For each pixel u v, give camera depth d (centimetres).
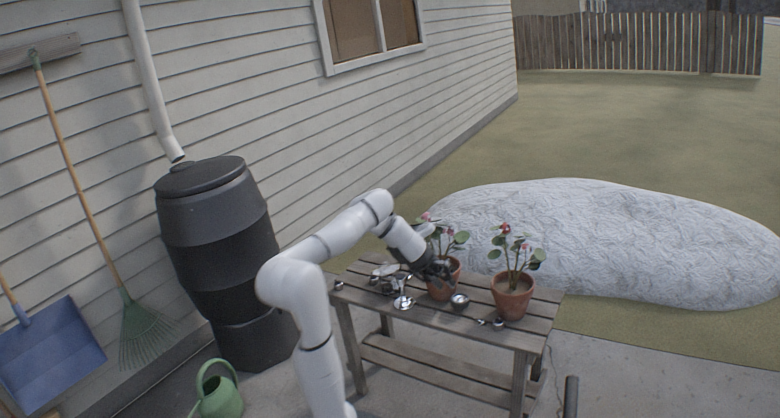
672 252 182.8
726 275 164.9
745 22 566.3
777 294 154.8
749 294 157.2
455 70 425.4
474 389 135.3
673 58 679.0
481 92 494.1
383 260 159.6
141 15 154.5
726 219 187.0
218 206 155.5
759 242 171.2
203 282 162.9
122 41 157.6
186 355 200.4
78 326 147.7
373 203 90.9
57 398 145.2
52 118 131.6
